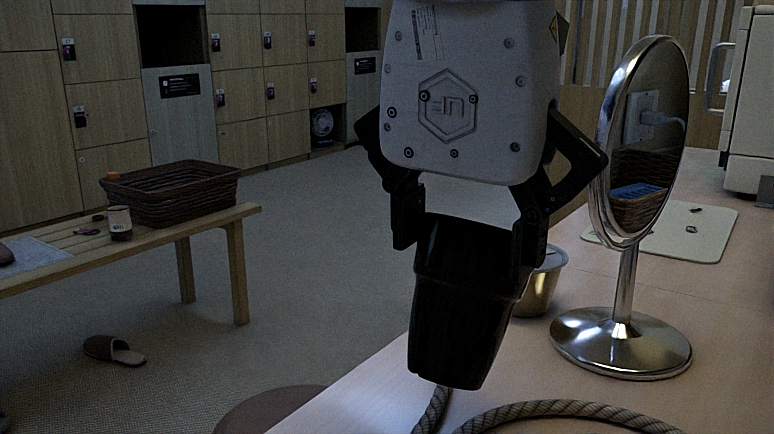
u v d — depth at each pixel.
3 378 1.946
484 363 0.396
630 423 0.449
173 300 2.473
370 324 2.280
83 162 3.351
